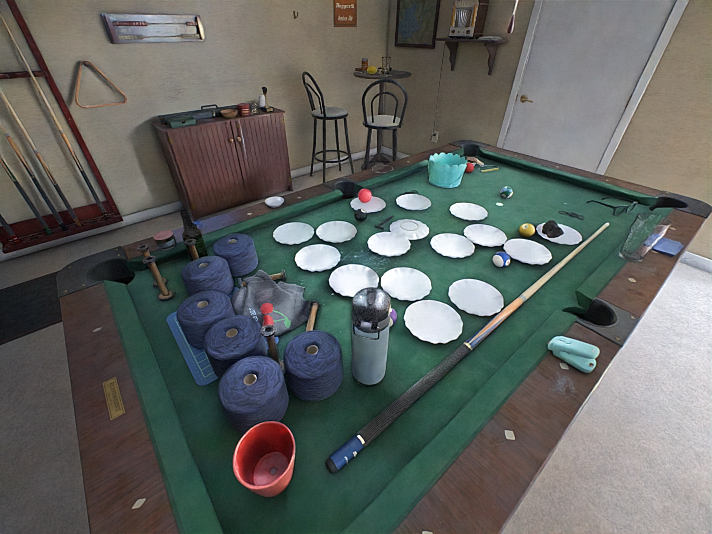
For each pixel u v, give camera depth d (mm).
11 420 1460
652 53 2130
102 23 2198
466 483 563
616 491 1240
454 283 1034
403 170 1754
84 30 2160
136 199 2823
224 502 576
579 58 2441
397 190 1646
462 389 754
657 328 1901
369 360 687
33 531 1142
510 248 1209
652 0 2053
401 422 692
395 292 1012
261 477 601
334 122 3758
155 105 2598
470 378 777
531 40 2622
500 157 1933
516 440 621
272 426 600
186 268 951
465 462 590
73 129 2338
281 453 634
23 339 1832
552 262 1153
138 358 772
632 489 1246
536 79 2711
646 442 1385
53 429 1428
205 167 2740
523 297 975
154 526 515
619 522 1163
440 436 628
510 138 3061
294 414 706
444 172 1620
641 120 2305
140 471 578
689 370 1672
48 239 2457
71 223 2596
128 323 862
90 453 602
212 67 2727
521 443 617
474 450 606
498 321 896
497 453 602
